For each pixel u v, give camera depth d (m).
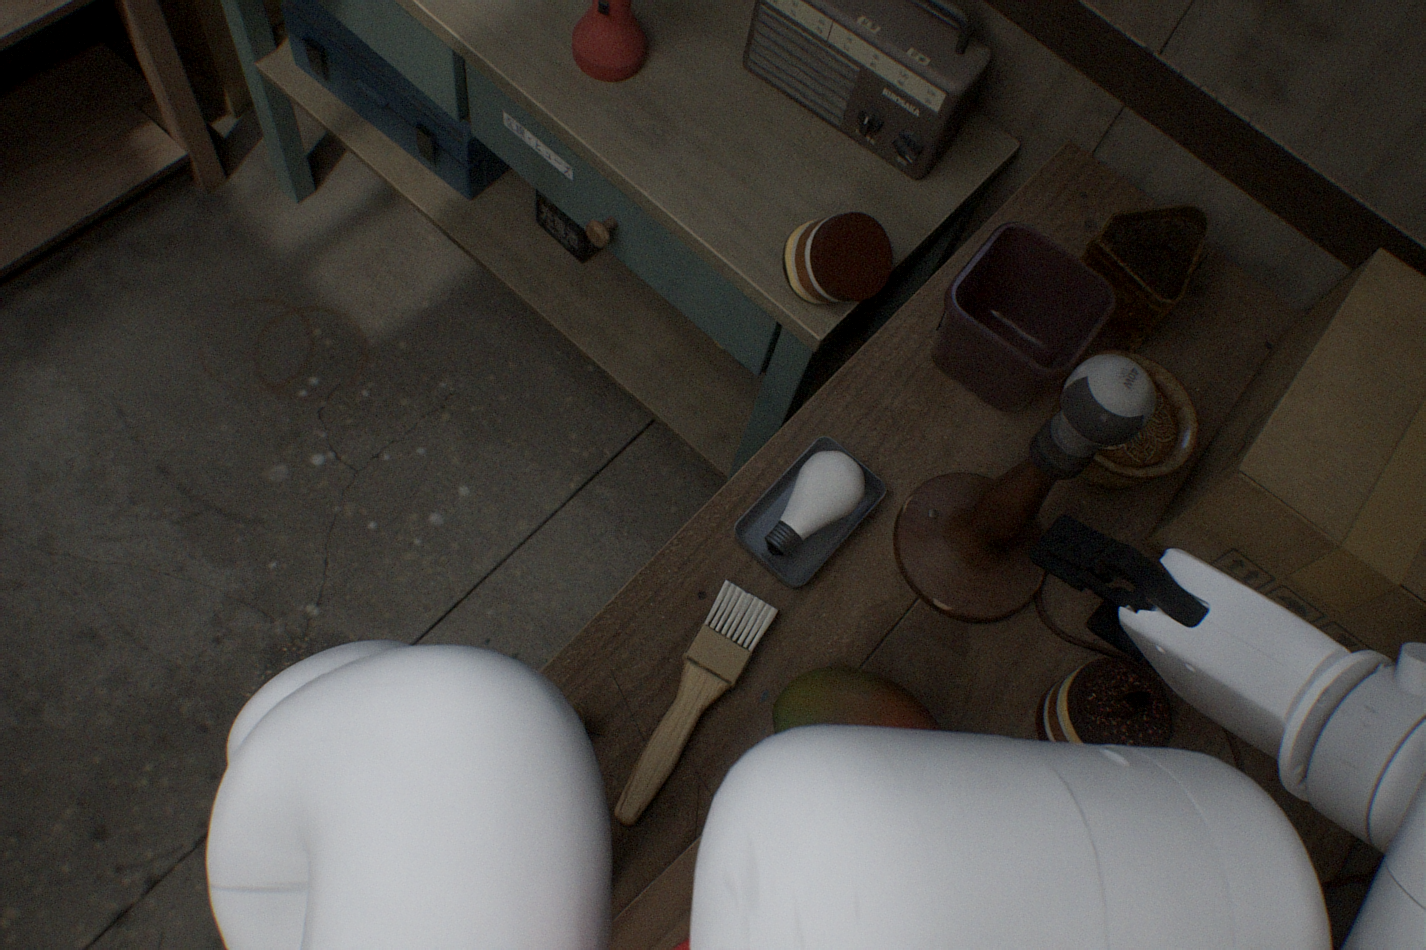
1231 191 1.190
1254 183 1.165
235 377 1.897
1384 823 0.474
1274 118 1.108
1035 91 1.272
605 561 1.862
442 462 1.890
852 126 1.265
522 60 1.263
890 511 1.035
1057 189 1.225
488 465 1.900
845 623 0.984
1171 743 0.984
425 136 1.621
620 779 0.901
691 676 0.926
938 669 0.980
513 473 1.901
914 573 0.994
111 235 1.969
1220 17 1.078
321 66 1.675
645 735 0.918
